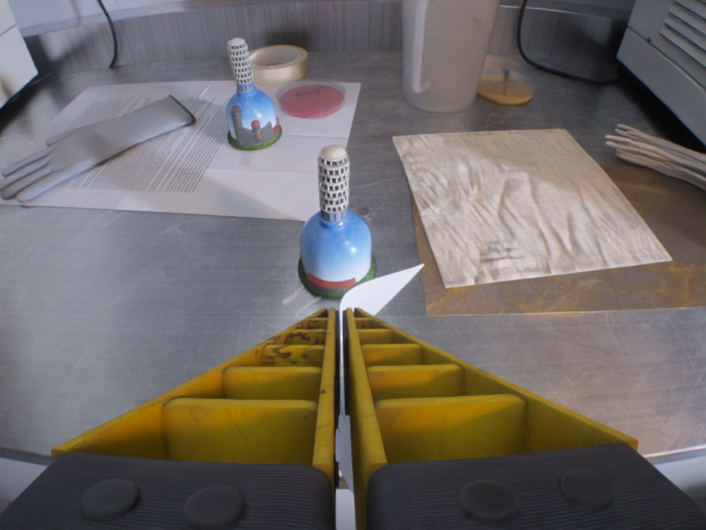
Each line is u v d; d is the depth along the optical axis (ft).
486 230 1.183
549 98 1.764
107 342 0.957
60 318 1.001
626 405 0.842
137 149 1.507
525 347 0.948
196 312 1.019
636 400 0.849
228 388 0.199
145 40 1.997
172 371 0.911
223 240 1.183
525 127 1.589
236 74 1.316
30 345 0.944
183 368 0.917
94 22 1.902
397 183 1.347
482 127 1.581
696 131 1.466
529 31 1.990
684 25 1.446
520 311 1.003
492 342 0.959
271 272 1.103
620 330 0.972
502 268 1.089
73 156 1.431
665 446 0.774
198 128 1.590
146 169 1.418
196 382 0.178
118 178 1.388
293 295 1.053
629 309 1.000
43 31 1.912
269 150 1.474
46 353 0.931
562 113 1.676
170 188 1.341
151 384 0.888
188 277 1.093
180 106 1.641
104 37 1.961
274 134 1.475
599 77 1.953
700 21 1.353
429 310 1.009
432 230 1.184
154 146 1.515
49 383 0.878
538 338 0.964
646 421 0.815
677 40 1.497
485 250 1.132
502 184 1.323
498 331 0.979
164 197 1.311
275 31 2.006
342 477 0.767
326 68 1.942
